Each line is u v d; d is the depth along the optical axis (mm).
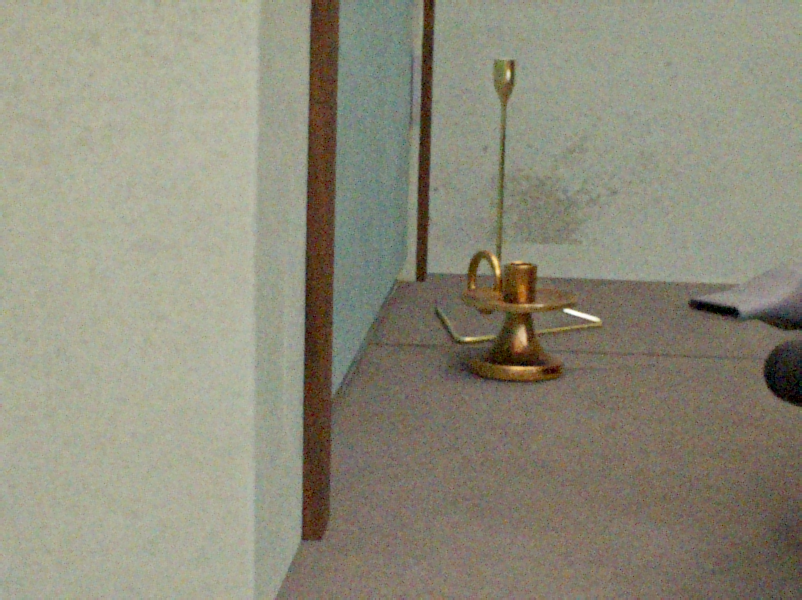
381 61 1484
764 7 1950
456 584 864
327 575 873
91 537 758
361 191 1346
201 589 758
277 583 837
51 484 755
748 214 1996
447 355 1503
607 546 936
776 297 866
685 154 1989
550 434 1207
